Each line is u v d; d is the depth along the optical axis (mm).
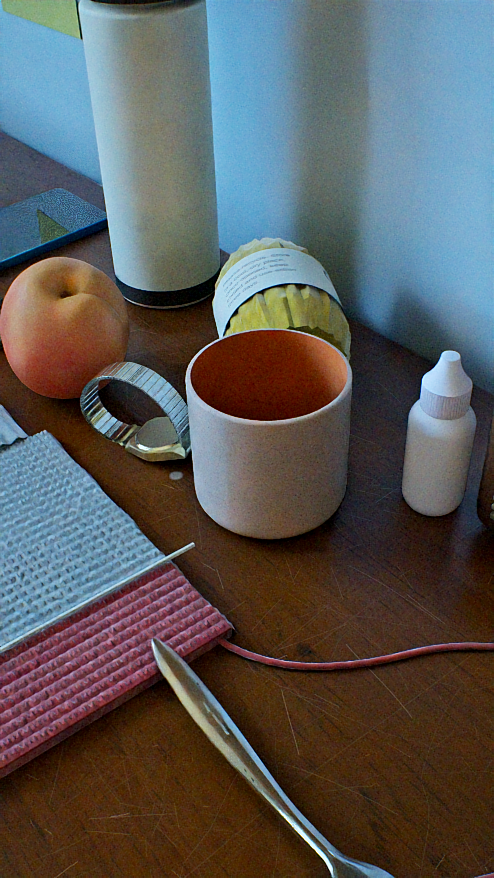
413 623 416
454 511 472
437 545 454
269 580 439
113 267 685
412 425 441
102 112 559
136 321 625
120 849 339
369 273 609
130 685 386
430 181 534
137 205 586
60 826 346
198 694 379
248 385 485
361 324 614
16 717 376
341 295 641
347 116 562
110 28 519
